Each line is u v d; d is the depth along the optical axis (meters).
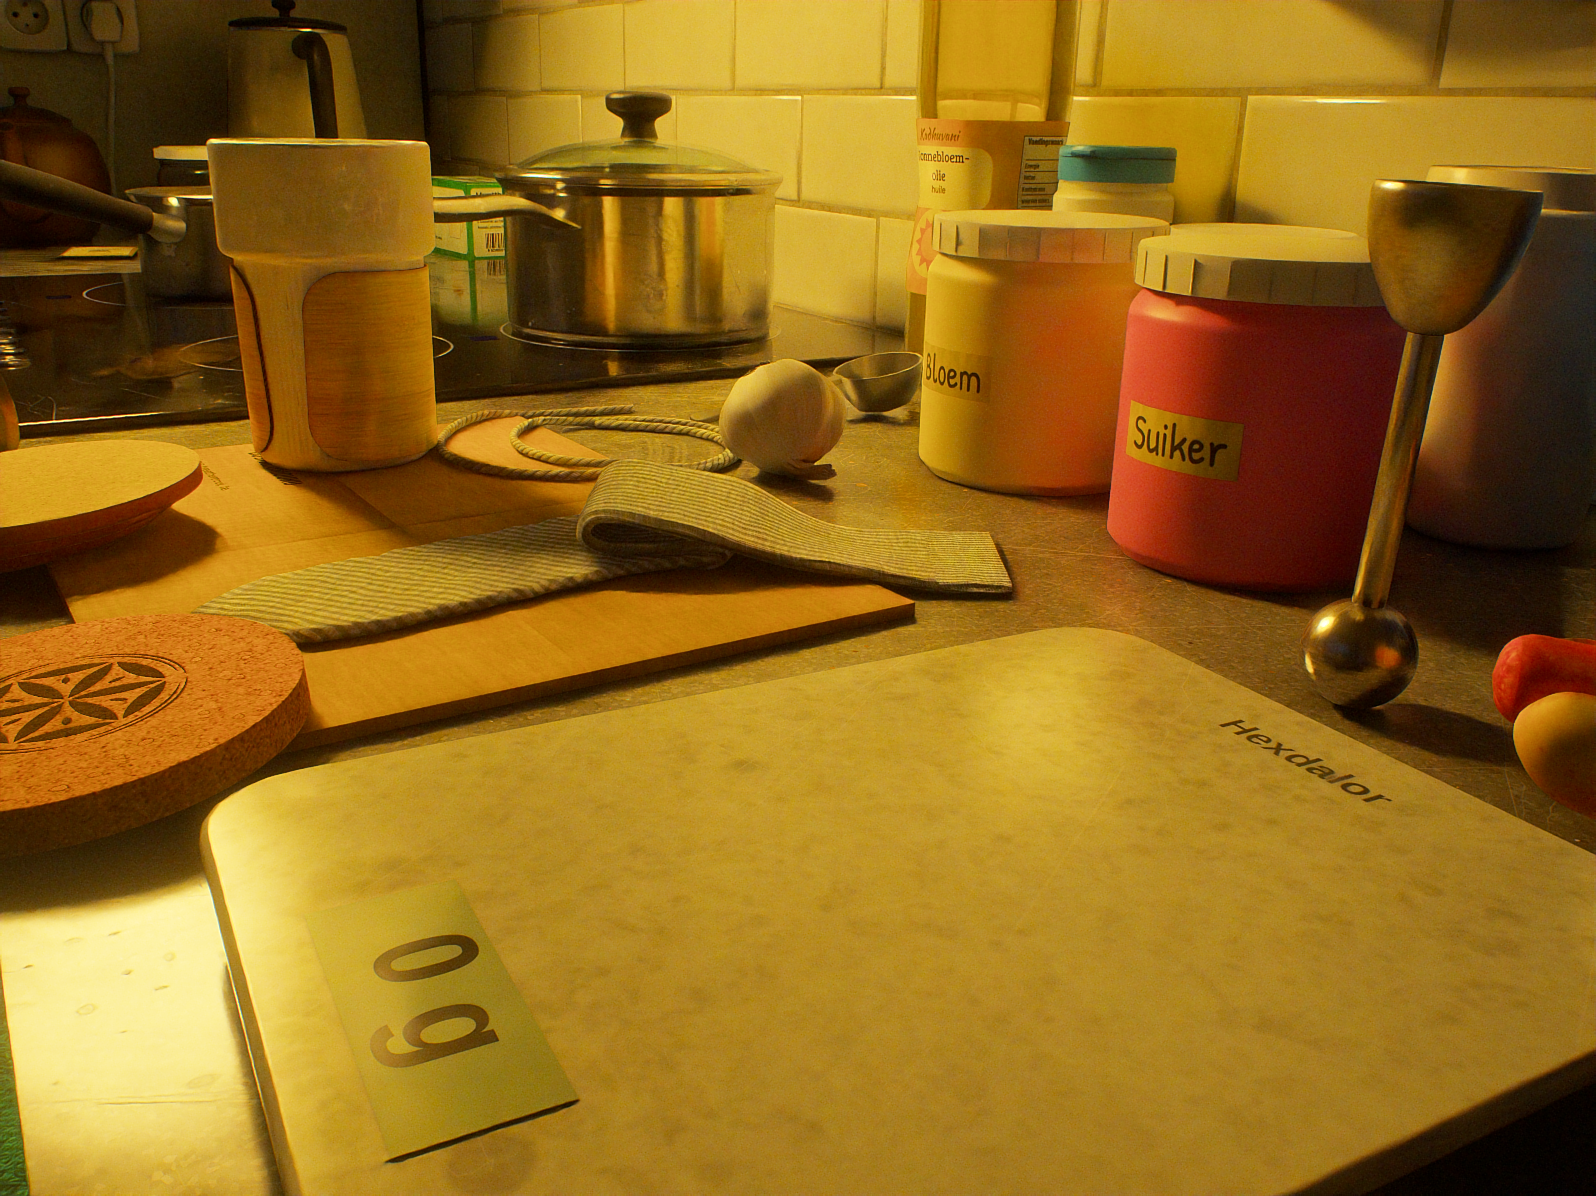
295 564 0.425
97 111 1.510
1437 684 0.364
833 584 0.418
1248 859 0.240
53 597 0.405
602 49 1.248
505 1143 0.170
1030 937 0.215
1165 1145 0.172
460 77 1.580
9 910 0.249
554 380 0.714
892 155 0.898
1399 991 0.204
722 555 0.424
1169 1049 0.190
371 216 0.499
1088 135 0.745
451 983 0.200
